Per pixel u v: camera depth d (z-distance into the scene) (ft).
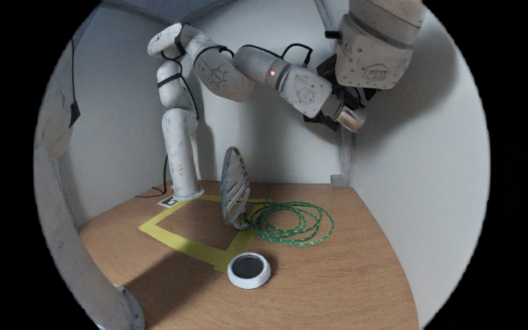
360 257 0.540
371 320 0.176
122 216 0.967
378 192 0.816
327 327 0.235
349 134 1.347
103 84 0.784
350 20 0.224
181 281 0.479
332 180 1.497
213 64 0.785
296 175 1.729
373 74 0.379
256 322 0.310
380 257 0.480
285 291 0.457
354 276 0.440
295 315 0.328
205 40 0.907
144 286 0.366
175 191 1.498
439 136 0.225
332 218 0.955
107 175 1.065
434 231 0.207
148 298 0.307
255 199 1.412
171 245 0.736
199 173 2.145
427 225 0.265
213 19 1.431
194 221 1.045
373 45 0.239
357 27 0.220
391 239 0.537
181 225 0.977
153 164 1.858
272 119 1.646
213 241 0.820
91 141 0.802
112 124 1.096
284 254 0.692
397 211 0.542
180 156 1.368
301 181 1.729
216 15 1.397
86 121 0.677
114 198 1.144
